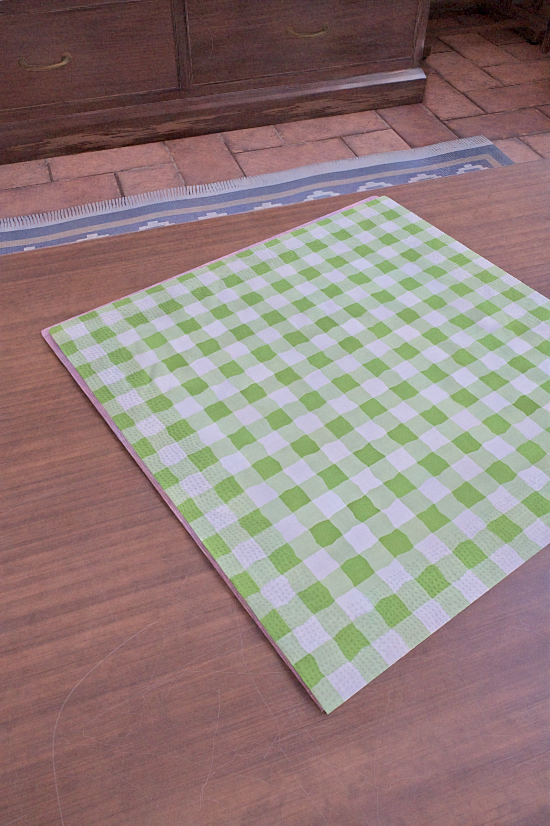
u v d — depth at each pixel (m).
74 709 0.261
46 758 0.249
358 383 0.380
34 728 0.256
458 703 0.263
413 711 0.261
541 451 0.346
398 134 1.624
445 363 0.391
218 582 0.298
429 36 1.926
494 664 0.273
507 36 2.075
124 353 0.396
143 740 0.253
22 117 1.468
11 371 0.388
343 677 0.267
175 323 0.415
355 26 1.566
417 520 0.318
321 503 0.324
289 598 0.290
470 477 0.335
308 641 0.277
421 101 1.741
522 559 0.304
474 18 2.186
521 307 0.426
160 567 0.303
